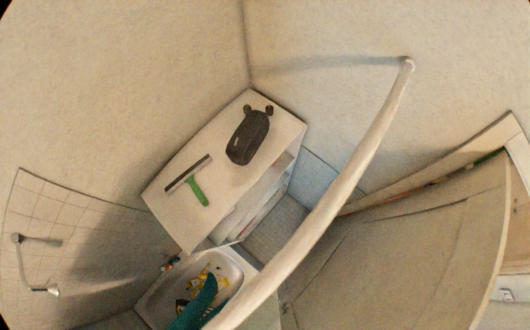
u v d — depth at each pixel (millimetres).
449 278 209
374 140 215
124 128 457
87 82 266
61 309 337
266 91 853
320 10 351
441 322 147
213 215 663
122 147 489
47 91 172
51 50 128
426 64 272
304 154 1093
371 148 212
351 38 368
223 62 634
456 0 107
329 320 495
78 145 329
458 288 168
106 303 796
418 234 431
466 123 272
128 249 801
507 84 118
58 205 312
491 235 157
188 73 541
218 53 580
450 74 237
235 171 722
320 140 870
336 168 964
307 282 978
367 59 387
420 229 437
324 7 336
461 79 220
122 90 375
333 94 582
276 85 762
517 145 145
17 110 106
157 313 1430
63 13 99
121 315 1056
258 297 156
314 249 1462
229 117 812
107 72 301
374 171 734
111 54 279
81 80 247
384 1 228
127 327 978
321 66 518
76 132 305
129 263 877
